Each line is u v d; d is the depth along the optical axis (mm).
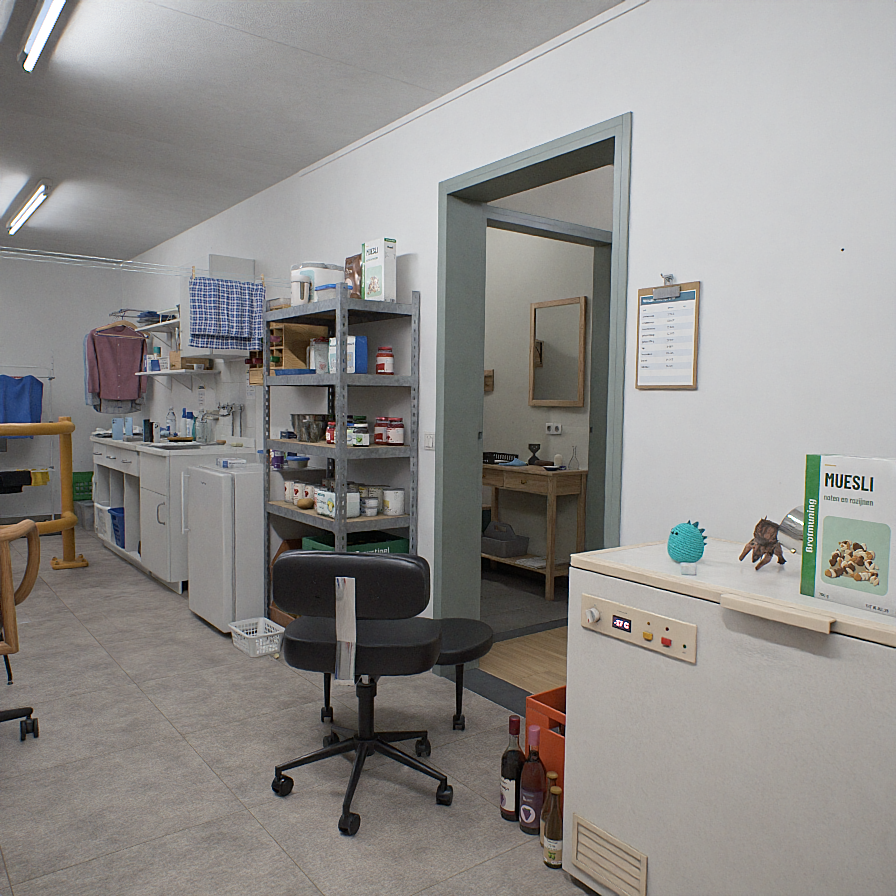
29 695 3121
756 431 2151
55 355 7249
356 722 2905
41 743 2694
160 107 3432
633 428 2500
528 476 4826
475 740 2766
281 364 4106
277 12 2570
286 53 2876
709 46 2234
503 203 3740
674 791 1675
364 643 2195
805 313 2028
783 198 2067
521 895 1903
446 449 3335
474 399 3412
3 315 6972
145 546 5072
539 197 3880
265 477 3873
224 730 2820
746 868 1539
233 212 5189
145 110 3471
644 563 1818
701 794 1620
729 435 2219
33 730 2759
